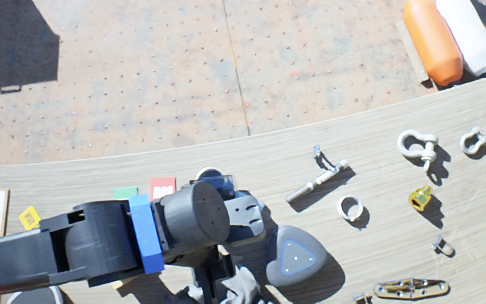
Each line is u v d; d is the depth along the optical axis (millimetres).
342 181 684
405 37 1692
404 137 706
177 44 1808
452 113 730
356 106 1560
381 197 656
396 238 609
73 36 1878
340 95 1596
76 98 1688
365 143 721
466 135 688
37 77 1762
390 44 1706
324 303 560
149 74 1731
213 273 388
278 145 738
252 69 1704
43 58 1819
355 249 608
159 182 712
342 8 1840
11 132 1608
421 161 684
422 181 662
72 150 1550
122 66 1765
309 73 1668
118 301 587
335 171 683
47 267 273
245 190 694
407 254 588
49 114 1650
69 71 1769
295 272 572
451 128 712
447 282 545
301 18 1829
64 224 291
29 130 1610
